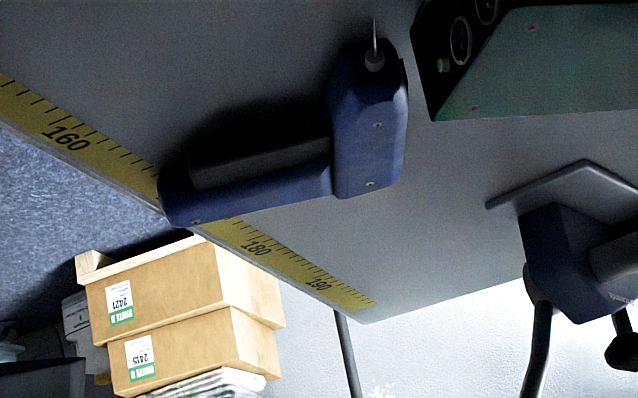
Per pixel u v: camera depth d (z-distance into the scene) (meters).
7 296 3.163
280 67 0.488
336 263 0.744
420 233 0.720
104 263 2.989
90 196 2.645
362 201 0.650
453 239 0.742
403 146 0.522
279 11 0.446
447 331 2.952
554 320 2.843
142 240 2.960
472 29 0.433
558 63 0.428
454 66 0.452
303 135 0.510
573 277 0.682
